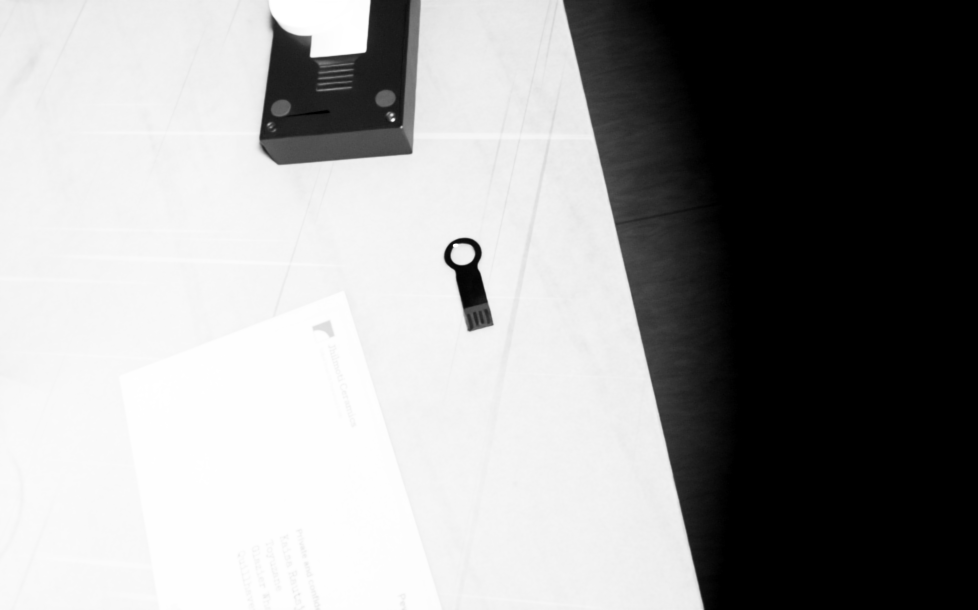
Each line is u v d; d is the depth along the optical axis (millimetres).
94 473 411
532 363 400
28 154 496
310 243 444
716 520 1119
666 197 1315
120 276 453
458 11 490
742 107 1357
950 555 1061
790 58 1380
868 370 1166
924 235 1229
